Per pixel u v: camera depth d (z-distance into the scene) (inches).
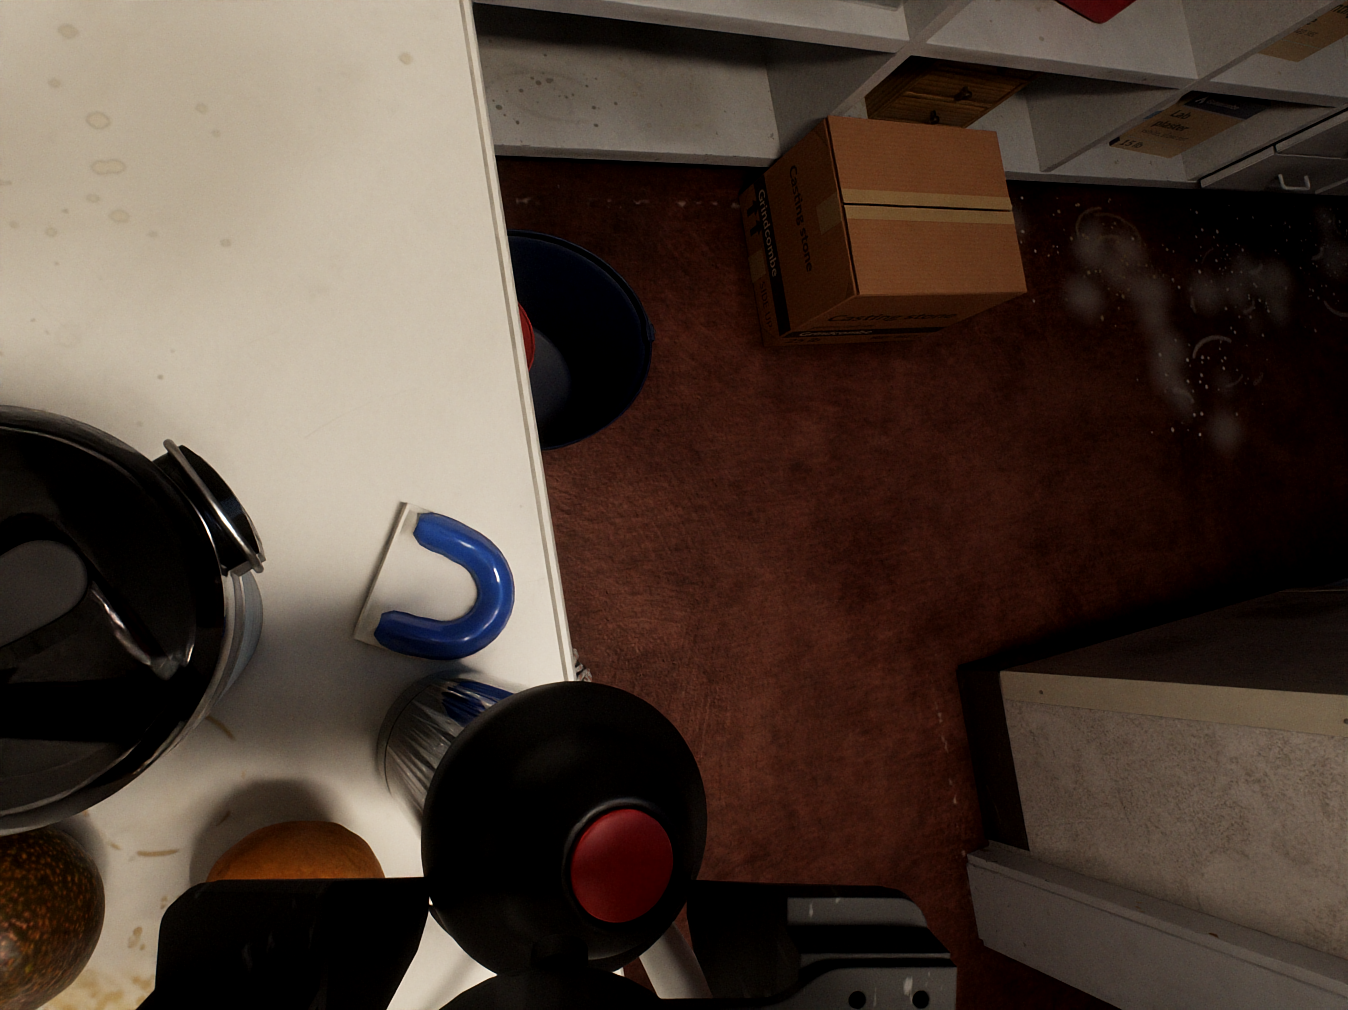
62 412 14.64
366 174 17.23
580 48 53.97
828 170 53.67
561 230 57.49
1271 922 46.69
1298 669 48.77
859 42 46.53
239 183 16.24
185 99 16.04
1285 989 43.91
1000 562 69.43
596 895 8.22
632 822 8.46
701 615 58.13
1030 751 60.75
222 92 16.32
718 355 61.17
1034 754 60.45
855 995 6.37
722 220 62.72
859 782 61.52
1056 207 77.42
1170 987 49.89
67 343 14.79
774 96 59.15
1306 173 78.23
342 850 13.08
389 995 7.88
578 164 58.60
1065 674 57.30
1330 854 43.56
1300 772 44.37
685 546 58.28
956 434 69.20
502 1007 5.14
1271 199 91.31
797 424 63.14
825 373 64.72
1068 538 72.86
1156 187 77.62
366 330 16.86
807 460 63.10
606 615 55.43
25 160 14.88
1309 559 86.21
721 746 57.53
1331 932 44.00
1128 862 54.45
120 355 15.09
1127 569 75.33
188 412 15.42
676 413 59.25
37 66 15.13
